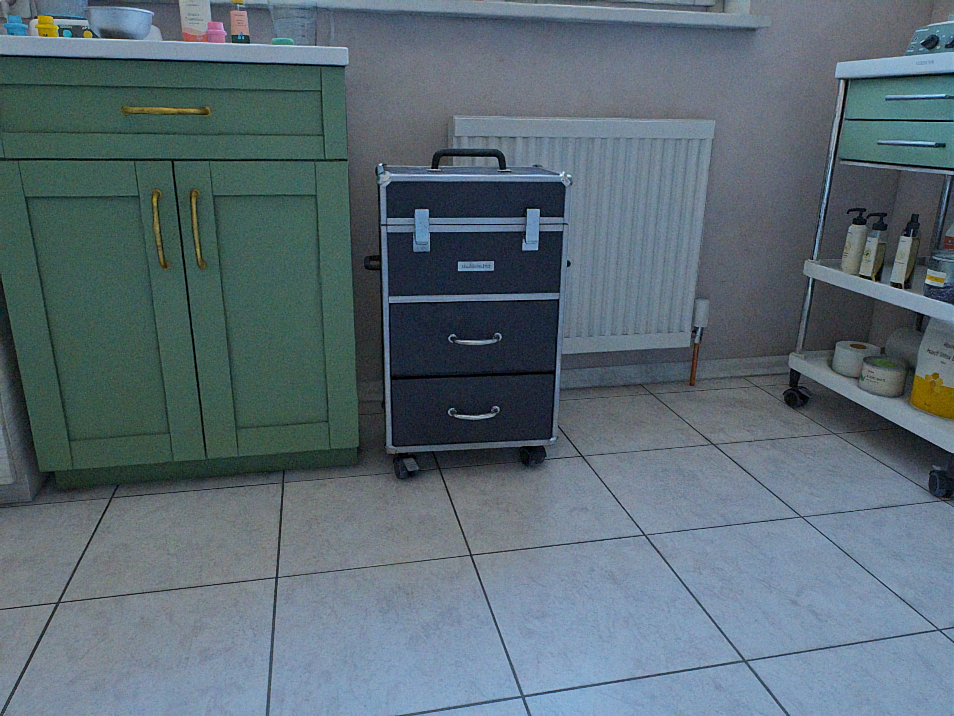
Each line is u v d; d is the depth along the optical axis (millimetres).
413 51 1693
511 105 1781
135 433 1395
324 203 1330
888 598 1165
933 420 1558
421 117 1744
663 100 1861
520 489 1485
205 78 1224
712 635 1075
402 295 1387
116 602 1125
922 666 1021
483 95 1759
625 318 1929
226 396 1404
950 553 1290
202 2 1462
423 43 1692
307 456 1550
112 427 1381
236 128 1264
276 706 934
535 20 1726
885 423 1840
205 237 1303
